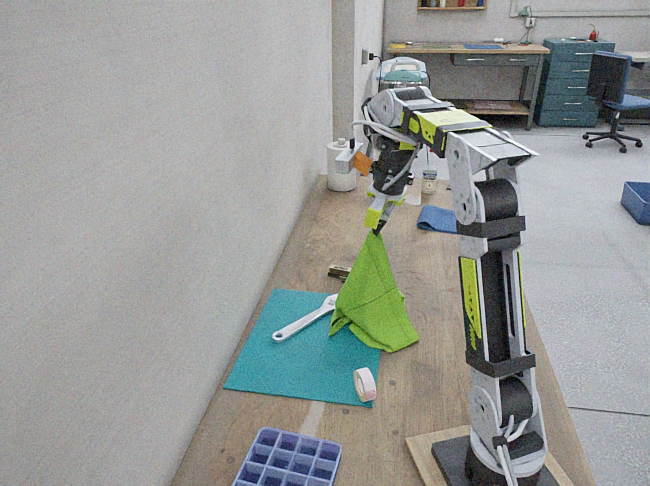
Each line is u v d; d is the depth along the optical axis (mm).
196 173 712
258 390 839
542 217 3444
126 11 514
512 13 5520
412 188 1671
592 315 2428
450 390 840
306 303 1067
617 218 3419
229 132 839
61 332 441
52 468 441
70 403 460
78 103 446
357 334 964
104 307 505
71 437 465
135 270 560
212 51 746
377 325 940
